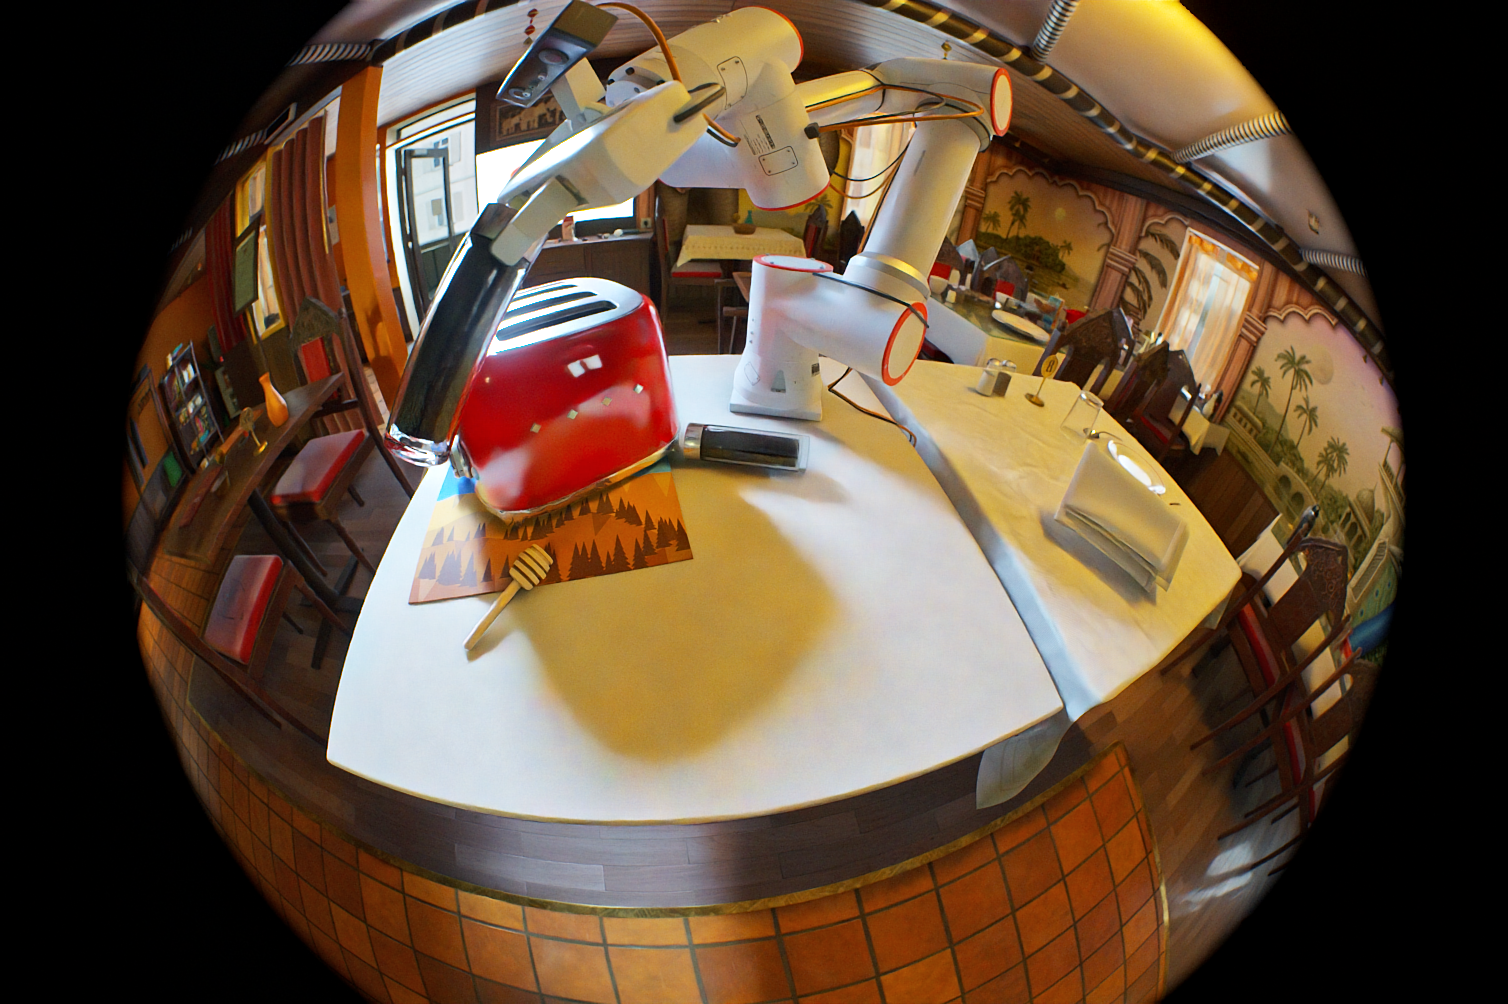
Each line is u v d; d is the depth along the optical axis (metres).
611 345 0.359
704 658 0.323
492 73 1.232
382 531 1.186
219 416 1.330
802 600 0.376
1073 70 0.701
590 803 0.218
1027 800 0.745
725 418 0.596
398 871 0.371
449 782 0.196
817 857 0.679
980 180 2.666
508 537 0.387
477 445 0.329
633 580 0.373
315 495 0.712
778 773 0.255
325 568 0.977
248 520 0.953
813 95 0.309
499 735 0.240
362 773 0.163
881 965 0.436
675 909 0.550
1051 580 0.411
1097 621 0.366
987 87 0.264
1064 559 0.441
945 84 0.291
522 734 0.246
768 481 0.499
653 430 0.448
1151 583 0.377
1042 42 0.561
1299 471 0.830
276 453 0.453
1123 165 1.504
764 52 0.159
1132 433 2.213
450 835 0.534
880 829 0.731
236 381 0.833
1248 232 0.722
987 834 0.688
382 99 0.723
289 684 0.580
